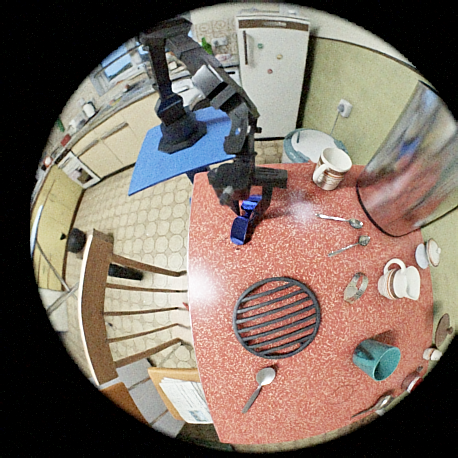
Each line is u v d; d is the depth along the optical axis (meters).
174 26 0.076
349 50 0.327
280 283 0.301
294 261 0.317
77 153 0.838
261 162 1.388
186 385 0.371
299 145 0.638
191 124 0.422
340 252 0.319
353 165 0.417
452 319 0.133
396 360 0.140
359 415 0.127
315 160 0.605
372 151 0.542
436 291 0.240
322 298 0.285
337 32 0.286
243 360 0.240
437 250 0.213
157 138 0.492
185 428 0.432
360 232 0.334
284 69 0.723
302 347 0.233
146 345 0.798
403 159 0.182
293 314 0.261
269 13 0.279
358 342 0.236
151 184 0.396
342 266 0.307
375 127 0.465
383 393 0.146
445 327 0.104
